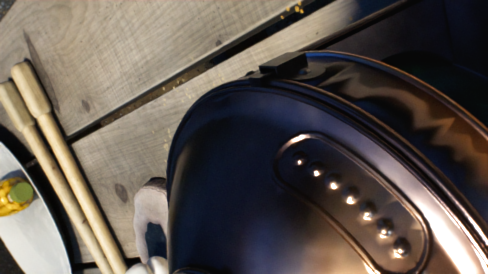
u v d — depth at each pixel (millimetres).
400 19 258
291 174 178
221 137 202
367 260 165
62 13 602
